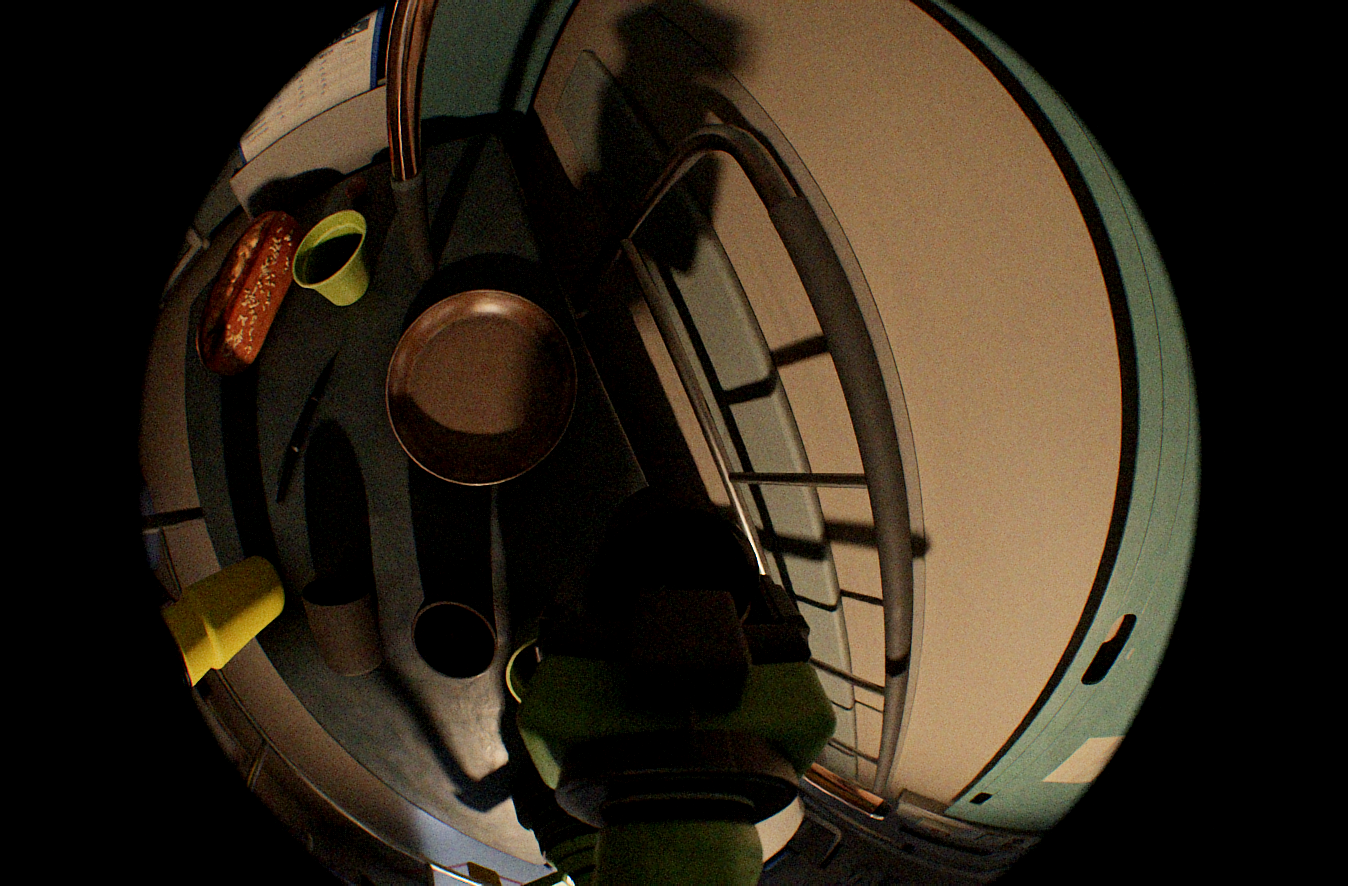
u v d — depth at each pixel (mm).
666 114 262
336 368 220
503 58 201
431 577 275
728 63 165
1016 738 157
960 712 271
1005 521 194
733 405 422
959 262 153
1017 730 160
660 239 371
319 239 143
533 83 300
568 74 299
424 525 276
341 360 223
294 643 158
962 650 264
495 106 318
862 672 455
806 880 818
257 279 97
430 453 273
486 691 290
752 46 133
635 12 141
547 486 346
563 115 352
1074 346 93
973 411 198
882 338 242
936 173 123
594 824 58
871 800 163
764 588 152
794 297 299
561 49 256
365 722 192
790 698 75
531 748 64
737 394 406
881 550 223
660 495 176
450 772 237
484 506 311
